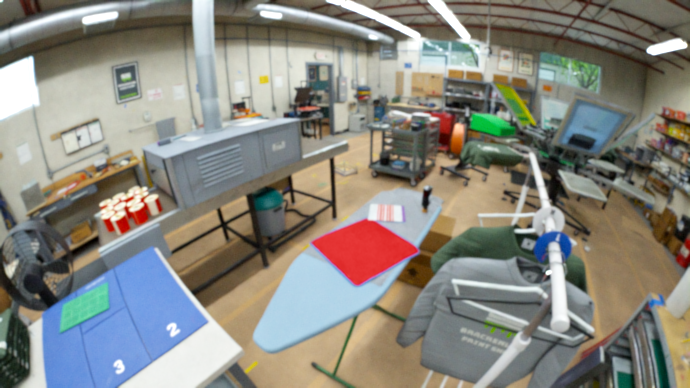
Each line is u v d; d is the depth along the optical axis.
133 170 2.967
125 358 0.458
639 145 2.949
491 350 0.677
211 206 1.542
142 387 0.404
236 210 3.136
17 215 1.391
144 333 0.552
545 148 2.339
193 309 0.670
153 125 3.072
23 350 0.272
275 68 4.683
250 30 3.847
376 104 7.291
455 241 0.827
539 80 4.655
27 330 0.352
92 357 0.416
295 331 0.661
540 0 2.400
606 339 0.884
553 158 2.422
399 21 5.636
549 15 2.813
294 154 2.012
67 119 1.851
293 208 3.092
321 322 0.692
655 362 0.361
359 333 1.565
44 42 1.089
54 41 1.220
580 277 0.579
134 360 0.463
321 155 2.366
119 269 0.777
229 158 1.514
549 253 0.411
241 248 2.413
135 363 0.456
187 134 1.790
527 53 4.509
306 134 5.874
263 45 4.224
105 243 1.022
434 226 2.231
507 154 2.227
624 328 0.625
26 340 0.317
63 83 1.613
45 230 0.581
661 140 2.282
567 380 0.785
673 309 0.378
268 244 2.110
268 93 4.776
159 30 2.519
